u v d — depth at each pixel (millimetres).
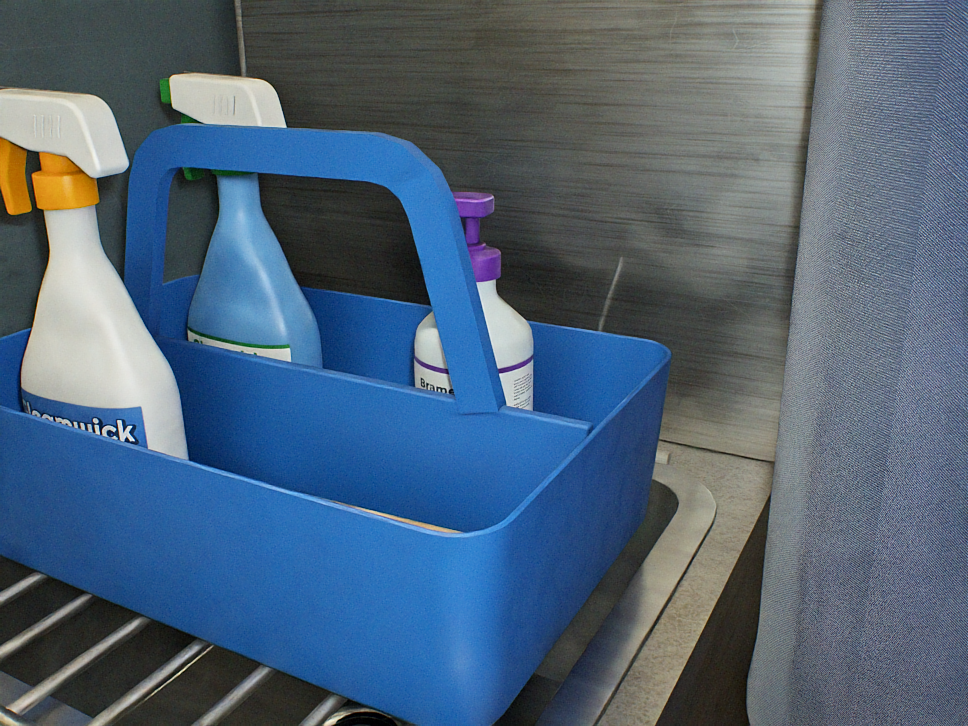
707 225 661
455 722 403
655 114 653
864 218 359
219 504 418
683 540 587
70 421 518
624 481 512
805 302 418
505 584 381
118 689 718
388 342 665
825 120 385
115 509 463
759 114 619
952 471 343
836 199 377
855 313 372
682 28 625
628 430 495
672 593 537
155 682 449
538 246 732
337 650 419
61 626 663
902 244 342
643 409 513
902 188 337
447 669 389
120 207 738
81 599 513
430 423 505
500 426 483
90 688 693
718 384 696
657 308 700
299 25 773
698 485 656
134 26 719
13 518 520
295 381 544
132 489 448
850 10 354
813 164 404
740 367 683
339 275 838
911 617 372
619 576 707
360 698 425
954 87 310
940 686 369
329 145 476
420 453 515
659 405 544
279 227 855
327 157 479
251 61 809
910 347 347
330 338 690
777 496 471
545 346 605
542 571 419
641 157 668
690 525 605
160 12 740
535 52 681
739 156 634
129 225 569
